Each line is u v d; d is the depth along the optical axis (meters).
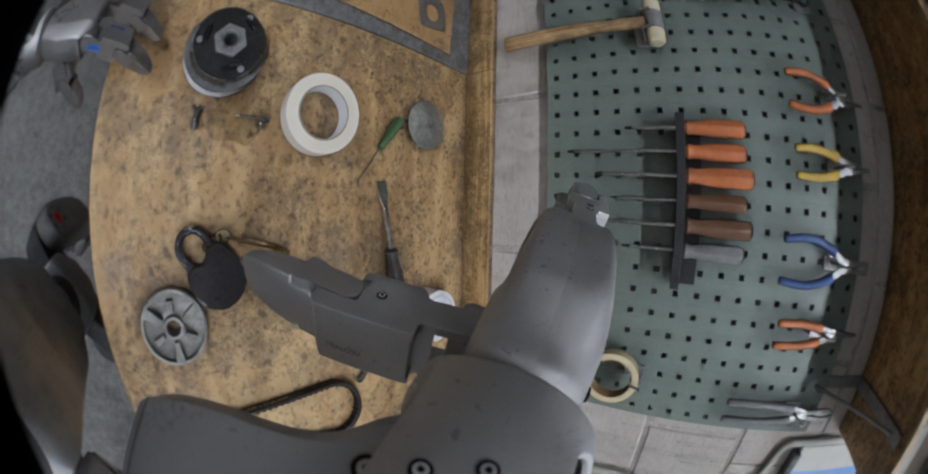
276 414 0.351
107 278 0.159
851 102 0.208
